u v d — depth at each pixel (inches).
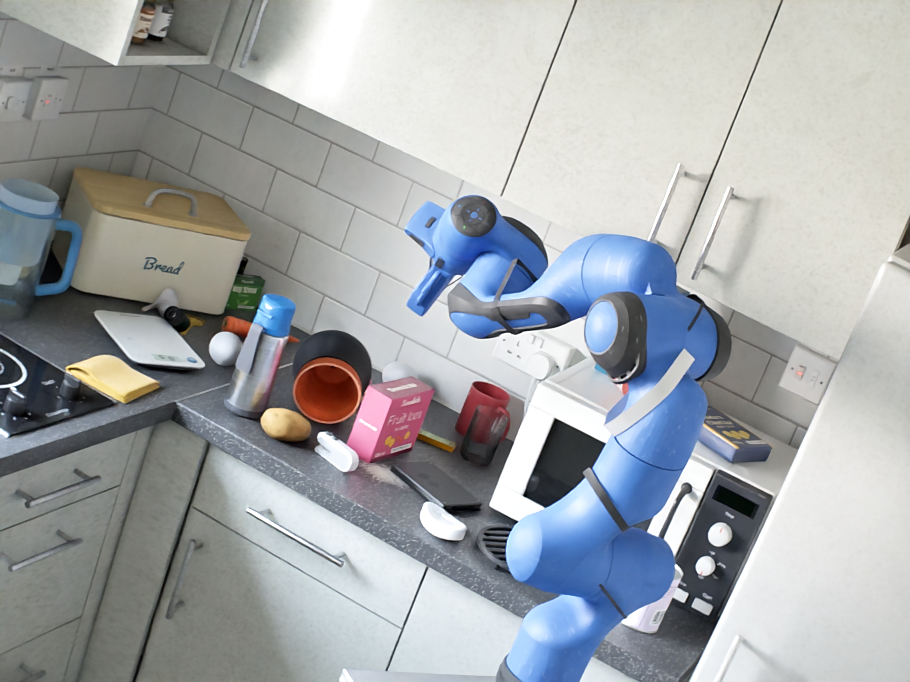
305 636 114.87
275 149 135.92
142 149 141.19
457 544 109.55
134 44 116.05
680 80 108.42
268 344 114.26
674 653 105.70
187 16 121.34
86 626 120.67
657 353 86.35
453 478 119.72
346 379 123.42
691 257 109.92
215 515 116.38
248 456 112.66
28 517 106.07
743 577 98.59
